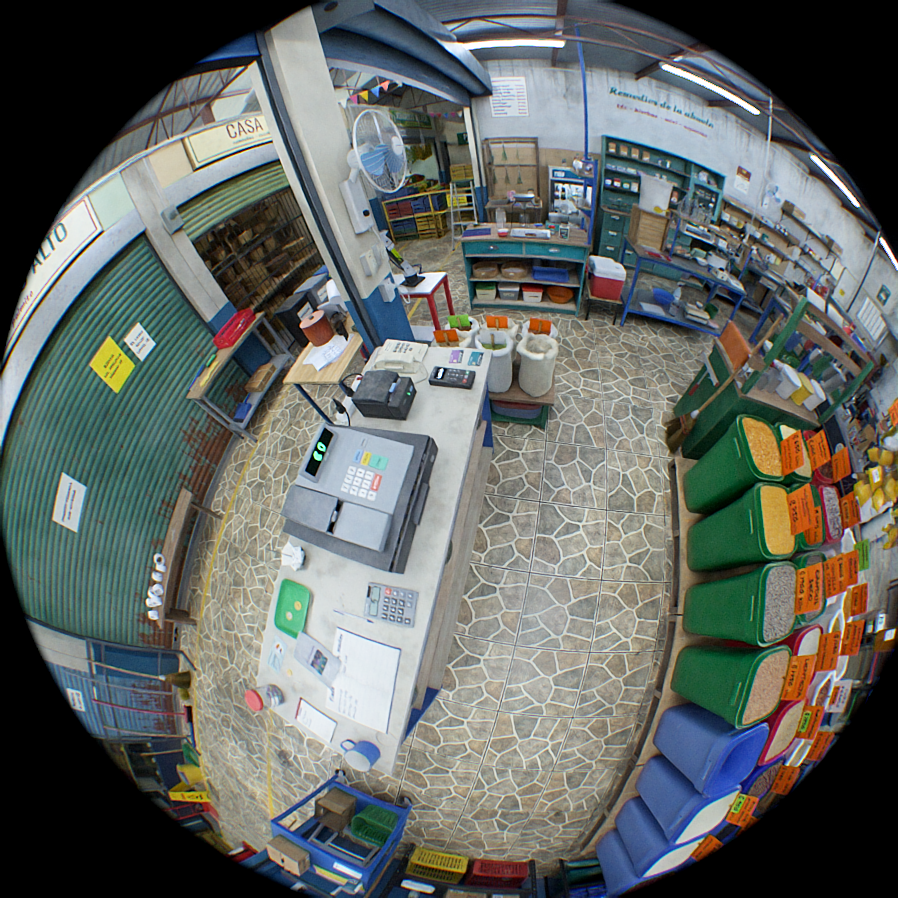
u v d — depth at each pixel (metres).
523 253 2.016
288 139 0.356
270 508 1.889
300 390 1.502
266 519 1.844
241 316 1.947
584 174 1.204
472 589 1.462
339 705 0.511
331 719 0.485
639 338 2.271
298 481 0.714
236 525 1.849
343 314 1.591
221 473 2.171
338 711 0.500
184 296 1.324
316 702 0.516
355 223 0.836
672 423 1.781
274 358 2.539
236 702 1.025
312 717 0.480
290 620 0.656
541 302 2.529
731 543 0.827
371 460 0.748
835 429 0.604
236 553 1.716
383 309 1.274
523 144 2.043
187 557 1.681
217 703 0.973
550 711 1.023
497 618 1.360
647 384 1.988
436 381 1.002
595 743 0.838
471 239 1.966
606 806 0.473
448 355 1.109
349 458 0.742
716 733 0.341
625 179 2.052
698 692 0.607
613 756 0.746
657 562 1.345
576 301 2.426
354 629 0.642
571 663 1.160
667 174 1.669
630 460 1.699
